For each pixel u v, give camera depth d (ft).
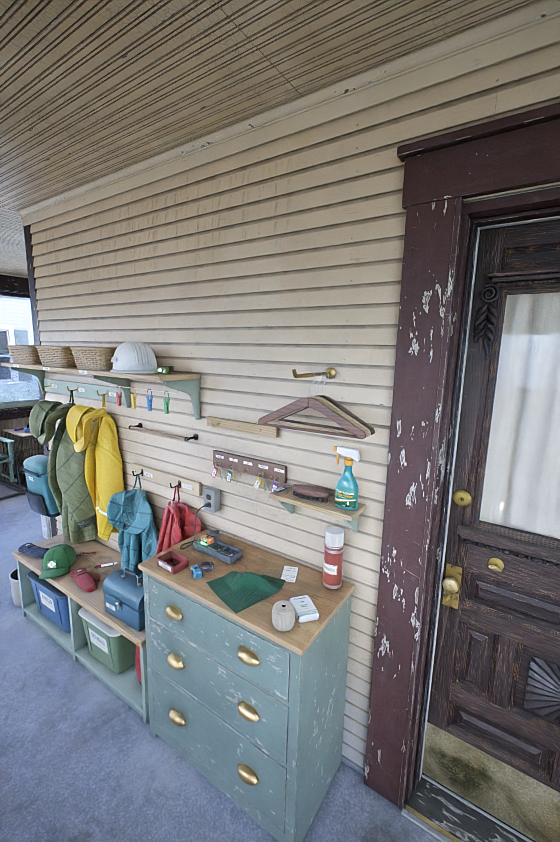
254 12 3.279
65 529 8.213
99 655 6.796
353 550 4.920
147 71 4.017
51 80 4.174
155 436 6.891
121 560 7.255
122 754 5.510
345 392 4.677
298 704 4.022
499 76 3.416
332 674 4.745
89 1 3.204
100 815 4.791
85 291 7.477
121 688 6.327
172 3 3.206
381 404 4.428
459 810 4.901
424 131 3.803
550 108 3.107
